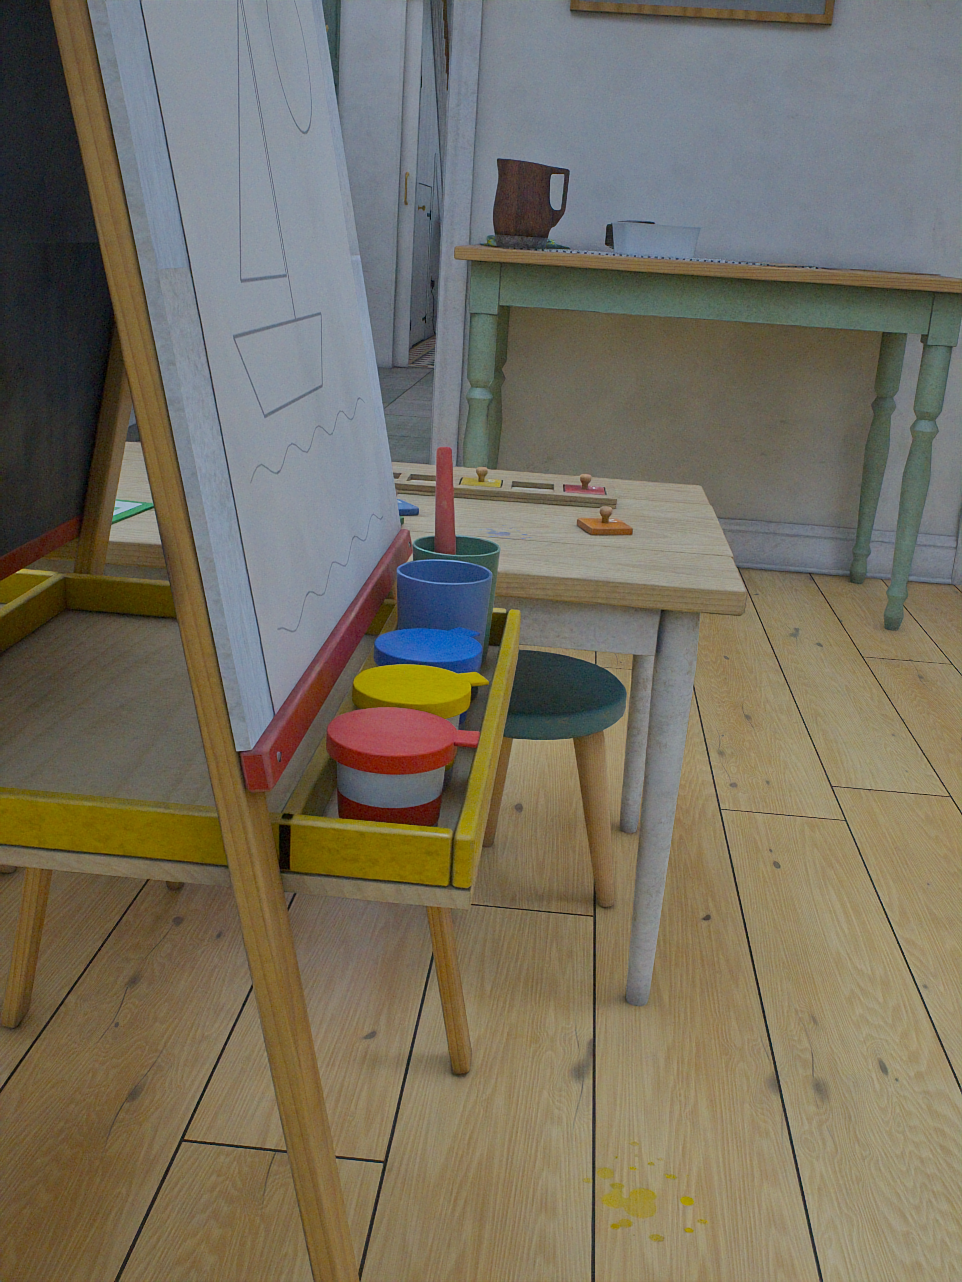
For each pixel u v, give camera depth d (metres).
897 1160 1.235
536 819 1.905
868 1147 1.250
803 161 3.192
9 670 1.022
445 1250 1.091
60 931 1.530
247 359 0.733
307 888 0.734
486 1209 1.139
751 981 1.520
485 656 1.107
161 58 0.635
